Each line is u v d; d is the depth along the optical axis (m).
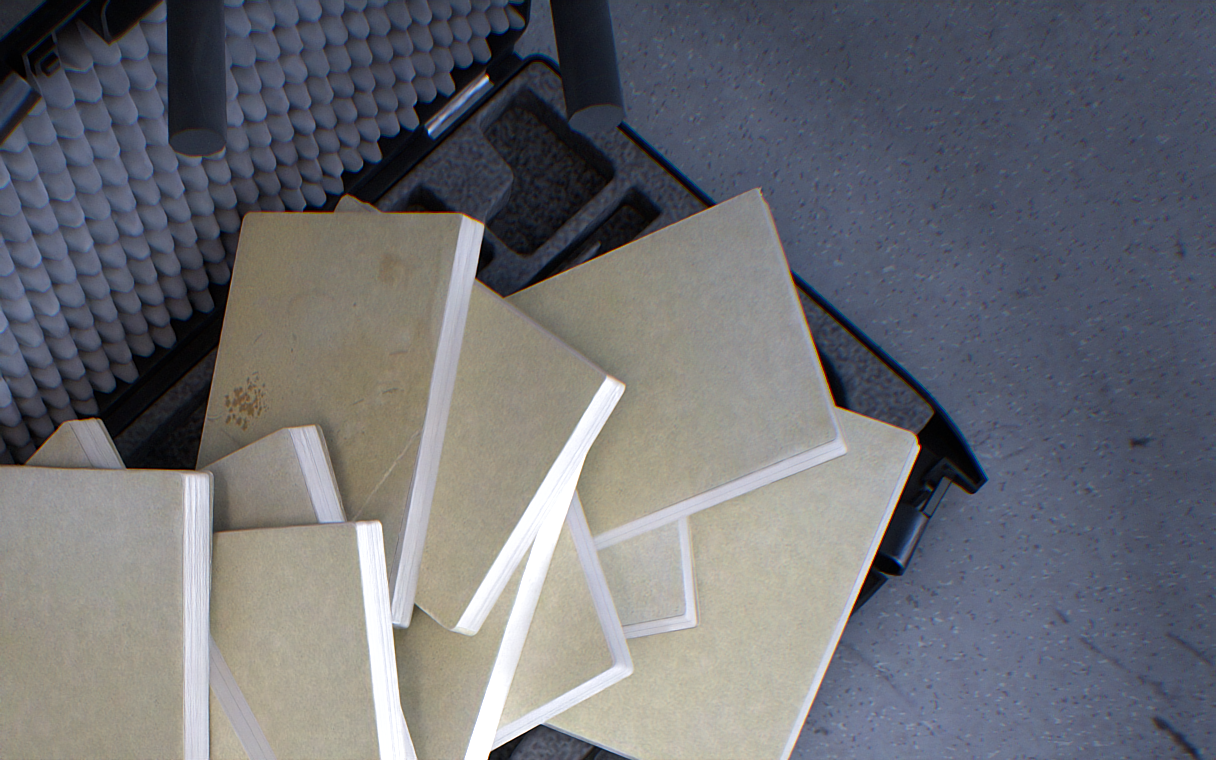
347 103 1.498
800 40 1.650
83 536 1.401
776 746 1.423
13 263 1.343
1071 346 1.597
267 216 1.472
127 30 1.239
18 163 1.268
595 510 1.428
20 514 1.428
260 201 1.516
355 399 1.417
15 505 1.429
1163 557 1.561
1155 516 1.568
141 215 1.412
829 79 1.643
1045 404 1.587
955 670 1.542
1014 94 1.641
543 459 1.360
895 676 1.541
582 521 1.402
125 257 1.411
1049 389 1.589
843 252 1.612
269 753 1.389
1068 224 1.618
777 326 1.409
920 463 1.541
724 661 1.438
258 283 1.470
